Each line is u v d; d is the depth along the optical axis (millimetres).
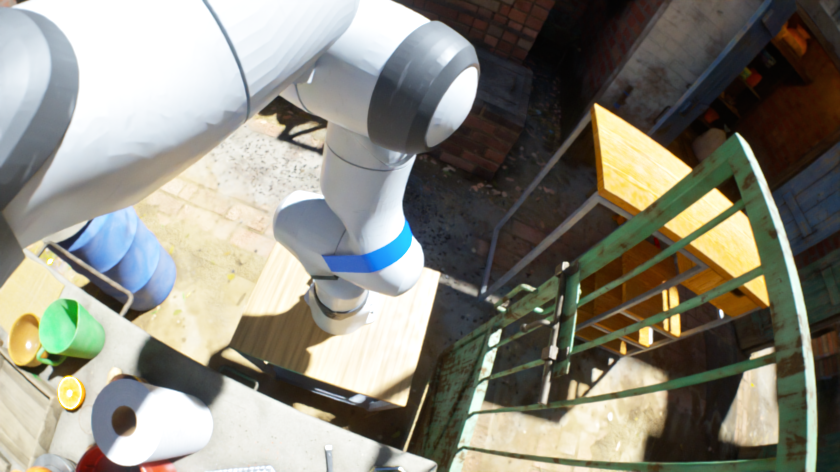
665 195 426
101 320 602
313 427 620
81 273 964
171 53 84
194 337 1415
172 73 88
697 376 282
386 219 432
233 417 596
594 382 1698
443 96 191
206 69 99
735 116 2586
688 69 1418
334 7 132
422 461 631
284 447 594
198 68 96
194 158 132
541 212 2099
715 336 2054
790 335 174
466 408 926
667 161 1045
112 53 66
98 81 64
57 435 480
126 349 594
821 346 1820
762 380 2026
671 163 1049
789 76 1700
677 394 1775
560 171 2313
